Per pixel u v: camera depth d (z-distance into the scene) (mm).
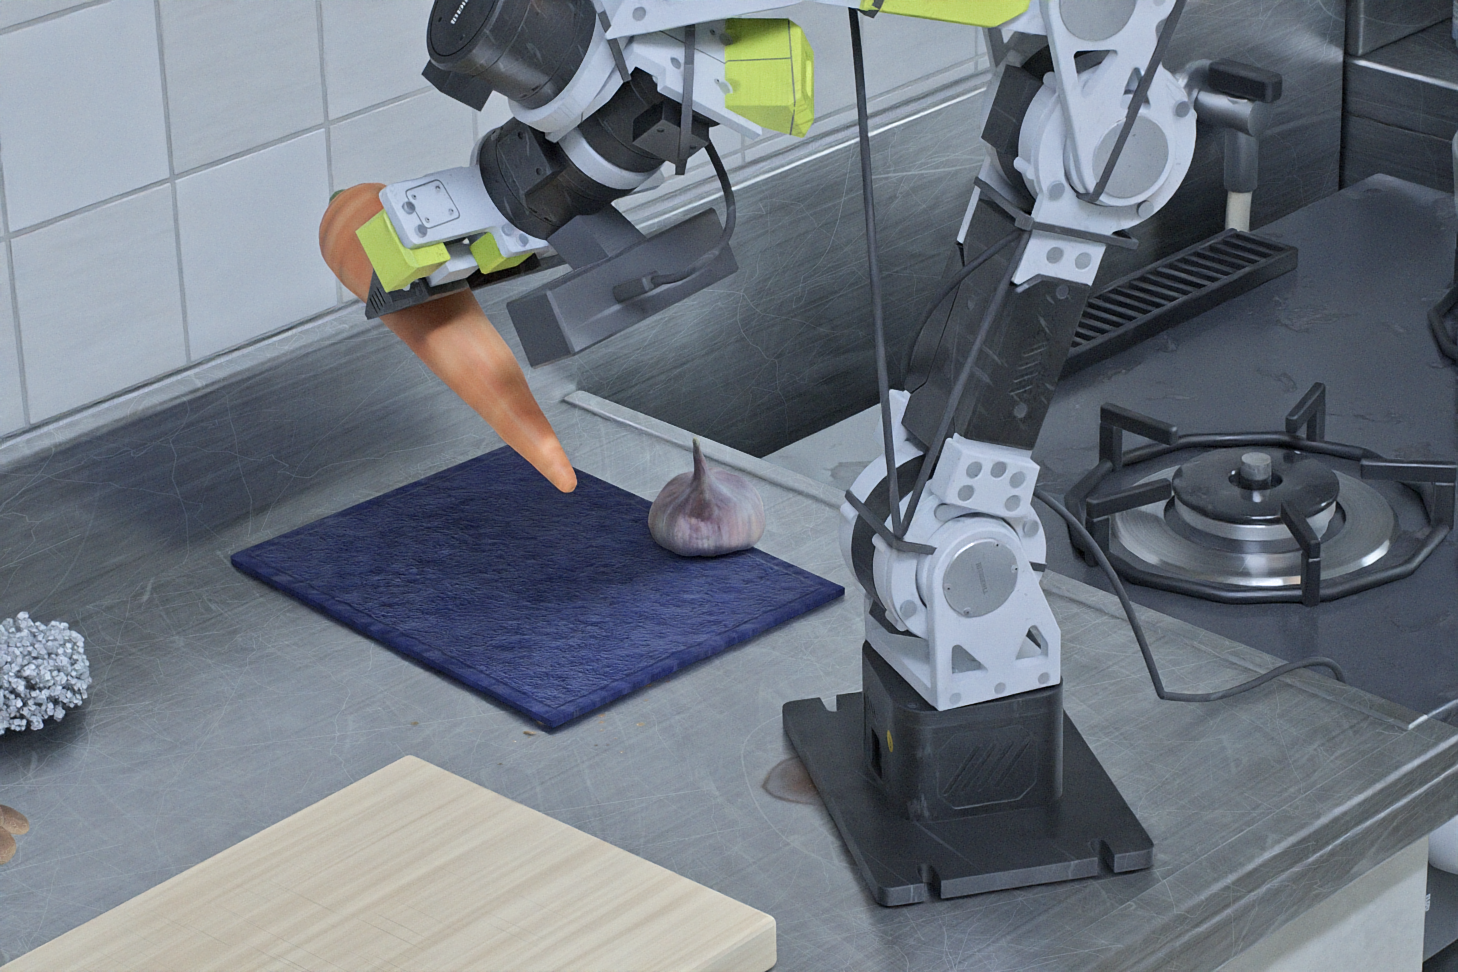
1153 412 2382
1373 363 2437
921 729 1836
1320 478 2238
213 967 1733
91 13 2021
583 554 2126
